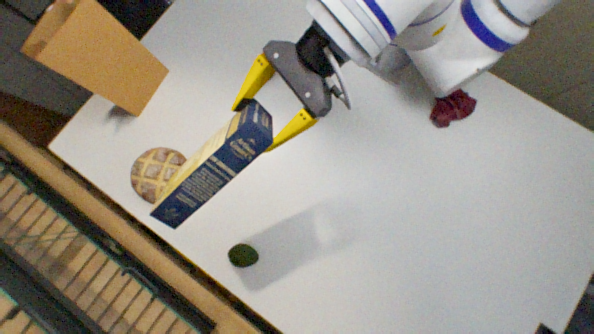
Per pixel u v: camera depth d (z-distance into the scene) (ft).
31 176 2.978
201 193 1.161
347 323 2.525
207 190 1.156
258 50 3.039
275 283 2.600
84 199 3.037
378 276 2.593
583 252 2.594
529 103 2.868
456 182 2.736
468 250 2.618
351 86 2.941
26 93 5.917
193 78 2.995
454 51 1.972
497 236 2.636
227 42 3.065
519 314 2.510
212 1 3.163
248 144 1.062
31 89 5.932
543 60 3.756
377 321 2.523
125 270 2.529
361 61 0.934
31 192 2.694
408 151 2.802
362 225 2.679
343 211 2.707
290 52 1.008
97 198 3.095
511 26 1.724
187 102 2.946
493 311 2.519
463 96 2.829
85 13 2.005
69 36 1.979
